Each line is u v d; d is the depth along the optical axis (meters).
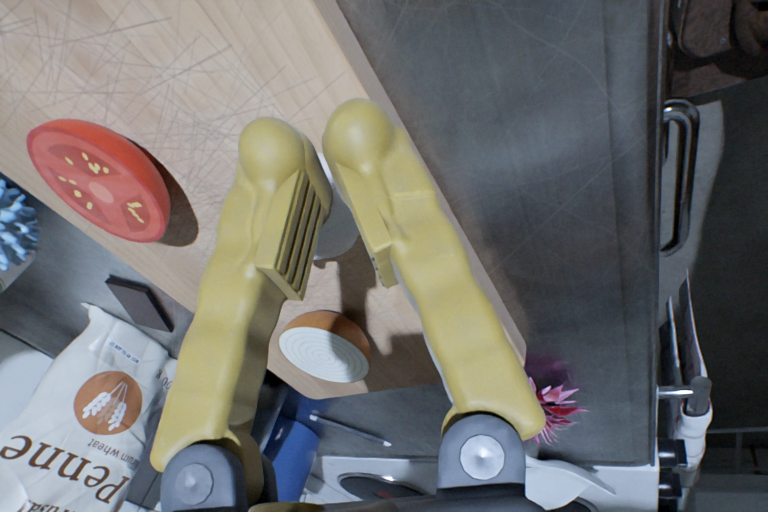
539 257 0.240
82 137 0.186
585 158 0.187
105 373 0.397
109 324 0.413
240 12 0.154
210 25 0.160
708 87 0.758
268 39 0.159
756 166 0.964
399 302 0.273
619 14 0.144
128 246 0.288
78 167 0.201
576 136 0.181
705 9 0.630
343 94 0.169
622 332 0.276
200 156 0.211
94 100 0.199
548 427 0.351
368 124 0.098
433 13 0.156
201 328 0.102
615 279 0.241
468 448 0.084
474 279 0.096
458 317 0.093
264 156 0.101
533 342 0.307
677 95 0.786
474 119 0.184
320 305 0.296
